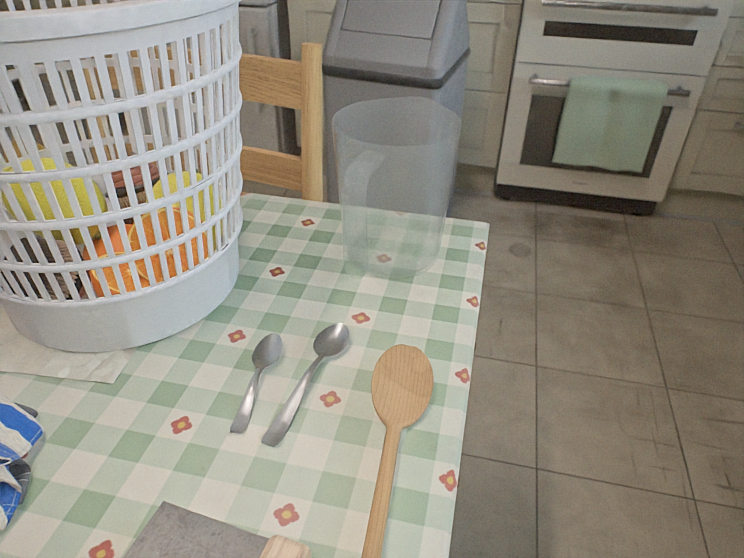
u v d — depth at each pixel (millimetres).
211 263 484
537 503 1213
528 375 1513
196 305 499
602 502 1217
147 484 383
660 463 1298
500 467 1284
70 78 3040
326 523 362
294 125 2400
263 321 519
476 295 554
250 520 363
